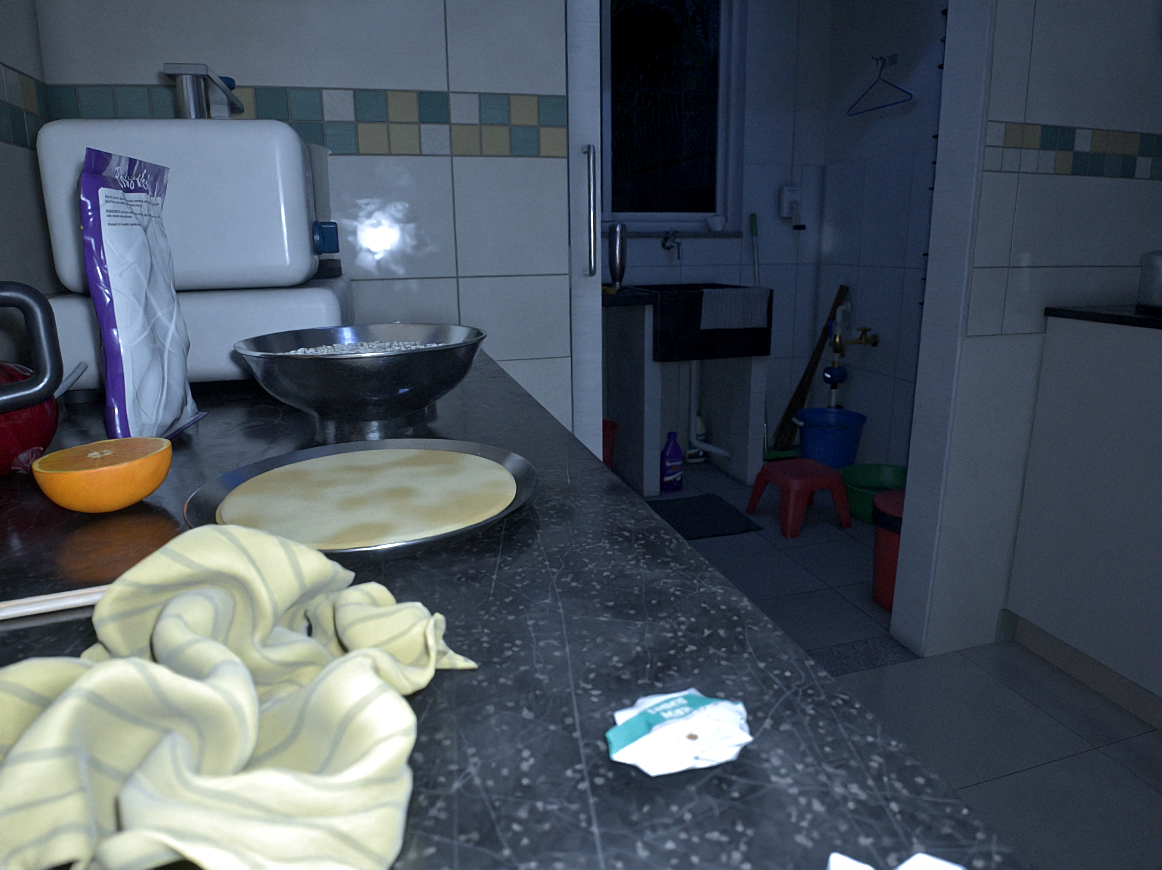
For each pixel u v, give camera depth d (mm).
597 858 173
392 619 236
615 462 3276
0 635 274
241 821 155
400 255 1213
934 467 1684
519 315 1292
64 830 158
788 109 3247
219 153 677
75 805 164
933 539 1704
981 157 1489
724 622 283
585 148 1279
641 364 2849
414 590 312
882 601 2024
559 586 315
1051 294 1614
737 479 3150
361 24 1115
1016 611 1771
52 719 171
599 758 208
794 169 3318
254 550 242
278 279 724
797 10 3150
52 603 292
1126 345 1446
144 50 1042
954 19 1503
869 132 3028
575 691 240
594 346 1398
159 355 546
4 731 181
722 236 3287
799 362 3563
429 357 535
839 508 2582
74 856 152
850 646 1837
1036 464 1685
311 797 169
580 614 291
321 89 1122
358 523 358
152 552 352
